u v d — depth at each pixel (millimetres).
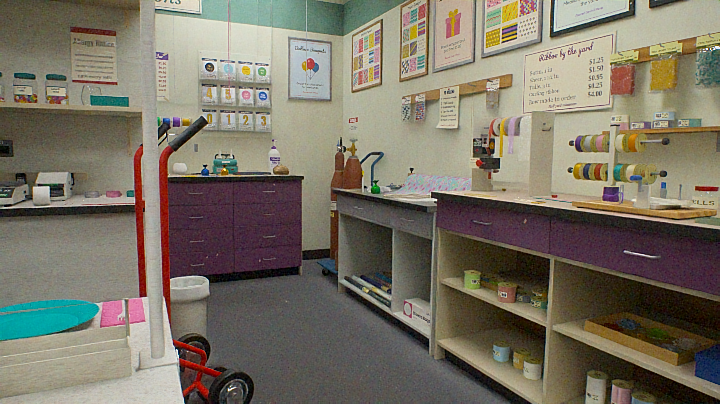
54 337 743
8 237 1837
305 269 4425
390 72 3928
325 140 4807
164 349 766
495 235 2007
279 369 2347
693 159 1790
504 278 2464
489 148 2320
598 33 2147
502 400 2063
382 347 2635
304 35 4611
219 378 1593
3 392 627
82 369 671
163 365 737
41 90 2300
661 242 1358
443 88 3224
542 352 2320
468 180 2827
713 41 1642
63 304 990
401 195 2996
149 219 733
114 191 2304
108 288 2012
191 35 4167
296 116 4653
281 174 4150
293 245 4123
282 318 3087
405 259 2905
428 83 3425
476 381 2240
